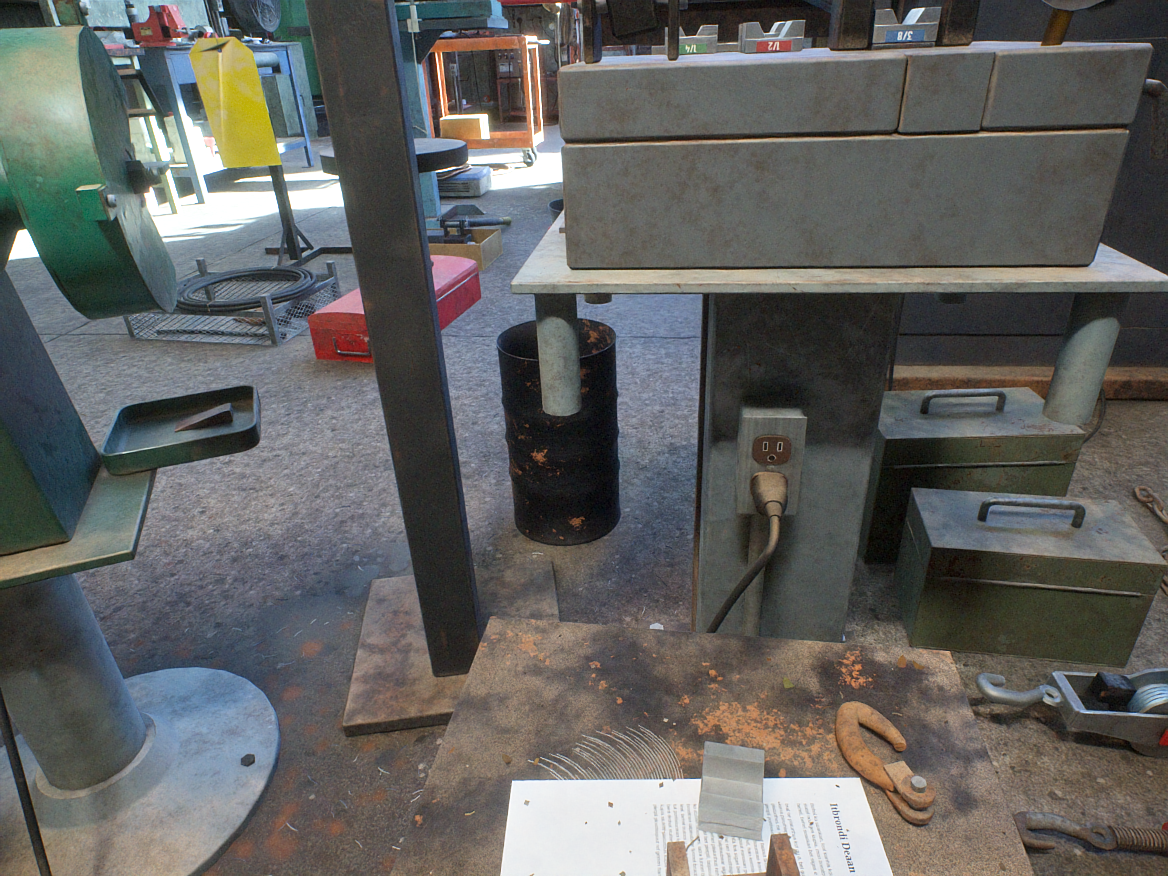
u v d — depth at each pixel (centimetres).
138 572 129.1
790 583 79.5
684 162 53.5
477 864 45.9
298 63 734.7
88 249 56.2
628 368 201.1
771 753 52.2
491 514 140.9
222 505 147.4
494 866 45.8
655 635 63.0
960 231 53.6
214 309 222.7
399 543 133.8
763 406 67.0
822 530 75.8
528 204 412.9
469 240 302.5
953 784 49.5
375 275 74.9
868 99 50.2
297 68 733.0
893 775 47.6
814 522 75.5
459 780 51.2
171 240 365.8
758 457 66.8
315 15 64.0
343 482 153.5
